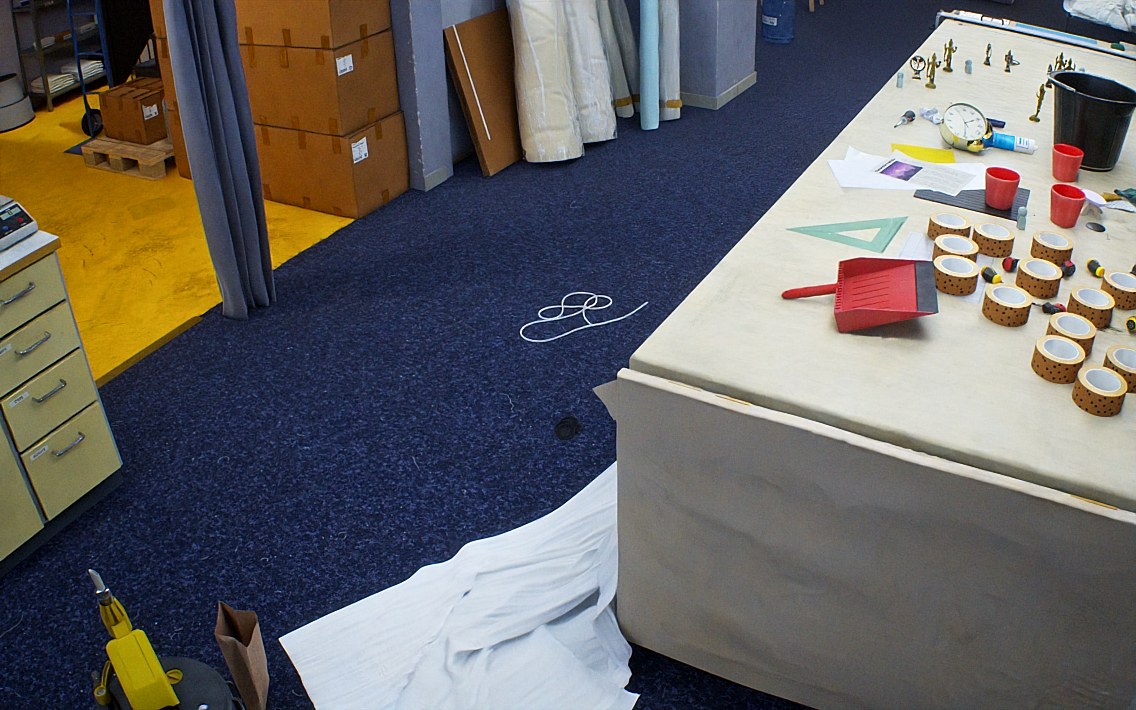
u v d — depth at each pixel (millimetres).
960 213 2479
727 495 1878
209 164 3382
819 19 8094
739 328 1989
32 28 6692
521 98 4873
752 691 2176
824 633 1926
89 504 2756
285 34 4171
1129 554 1464
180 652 2279
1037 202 2553
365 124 4413
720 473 1862
